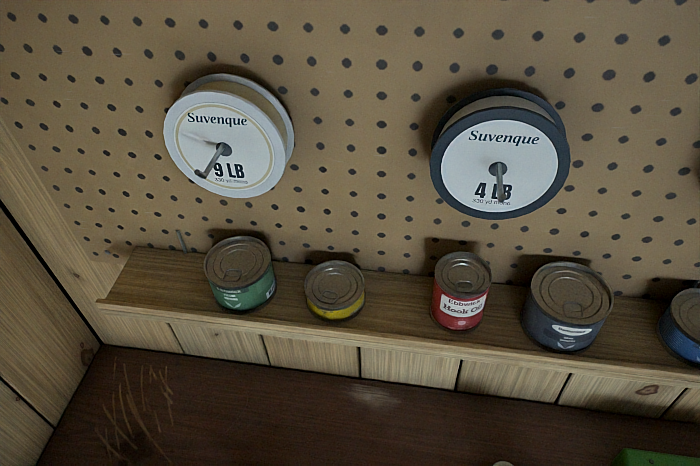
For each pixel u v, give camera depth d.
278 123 0.393
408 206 0.474
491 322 0.499
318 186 0.474
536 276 0.474
